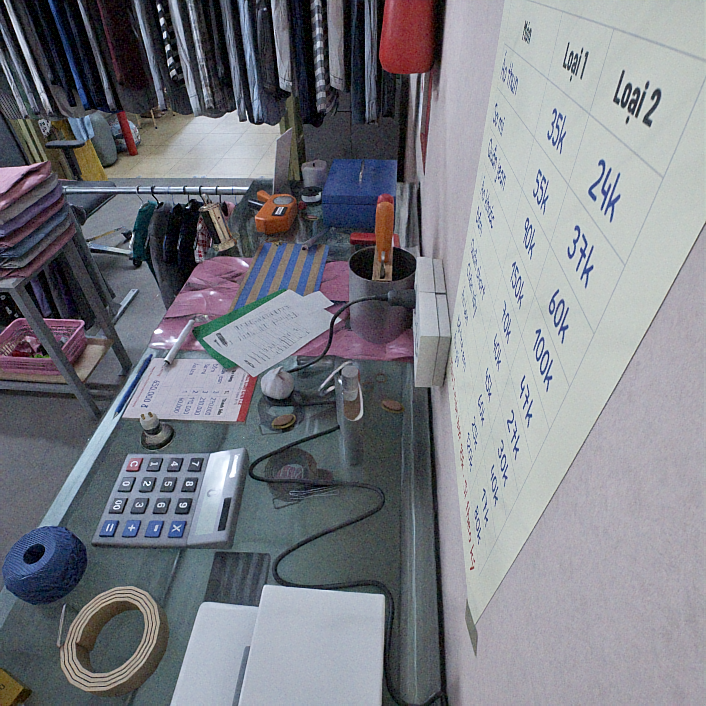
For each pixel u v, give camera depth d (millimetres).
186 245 1866
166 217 1955
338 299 880
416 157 1456
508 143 286
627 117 138
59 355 1615
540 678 187
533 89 236
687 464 105
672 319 113
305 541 517
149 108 1606
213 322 827
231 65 1314
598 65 159
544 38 219
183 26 1253
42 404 1928
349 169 1173
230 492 543
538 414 211
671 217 114
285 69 1311
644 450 123
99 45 1338
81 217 2149
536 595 200
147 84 1505
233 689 365
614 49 146
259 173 3908
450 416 489
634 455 128
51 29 1282
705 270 101
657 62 121
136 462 586
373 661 331
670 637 106
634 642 121
